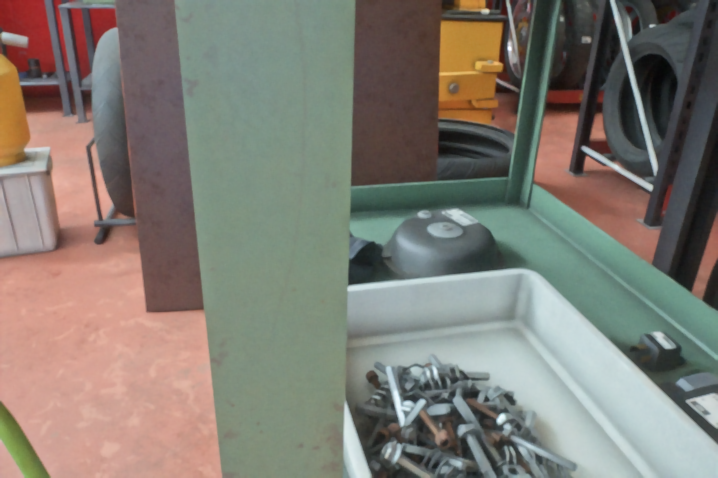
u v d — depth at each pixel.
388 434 0.418
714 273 0.864
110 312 1.504
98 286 1.617
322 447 0.123
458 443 0.411
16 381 1.254
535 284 0.561
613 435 0.452
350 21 0.087
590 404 0.482
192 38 0.083
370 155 1.501
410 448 0.404
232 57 0.086
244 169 0.093
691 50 1.836
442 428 0.428
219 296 0.102
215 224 0.096
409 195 0.842
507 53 3.826
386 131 1.492
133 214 1.825
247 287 0.103
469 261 0.649
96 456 1.078
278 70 0.088
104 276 1.666
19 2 3.337
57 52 3.051
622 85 2.344
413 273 0.658
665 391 0.473
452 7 2.894
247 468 0.121
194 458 1.082
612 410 0.458
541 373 0.520
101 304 1.536
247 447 0.118
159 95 1.376
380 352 0.541
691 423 0.387
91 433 1.128
